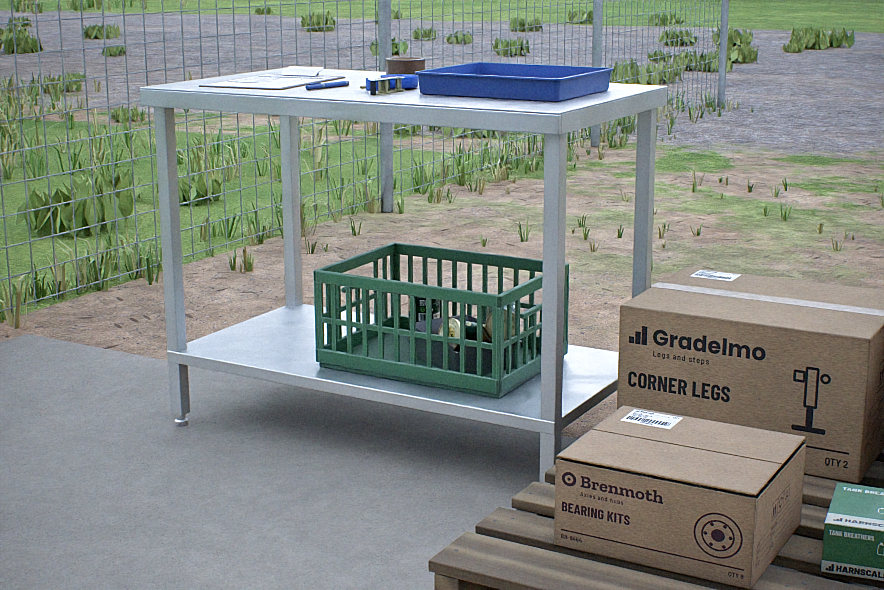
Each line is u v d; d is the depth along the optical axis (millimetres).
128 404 3572
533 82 2835
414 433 3353
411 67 3314
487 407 2939
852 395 2600
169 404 3571
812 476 2675
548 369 2827
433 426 3402
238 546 2721
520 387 3071
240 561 2654
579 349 3359
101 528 2805
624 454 2334
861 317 2706
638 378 2824
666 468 2270
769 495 2232
